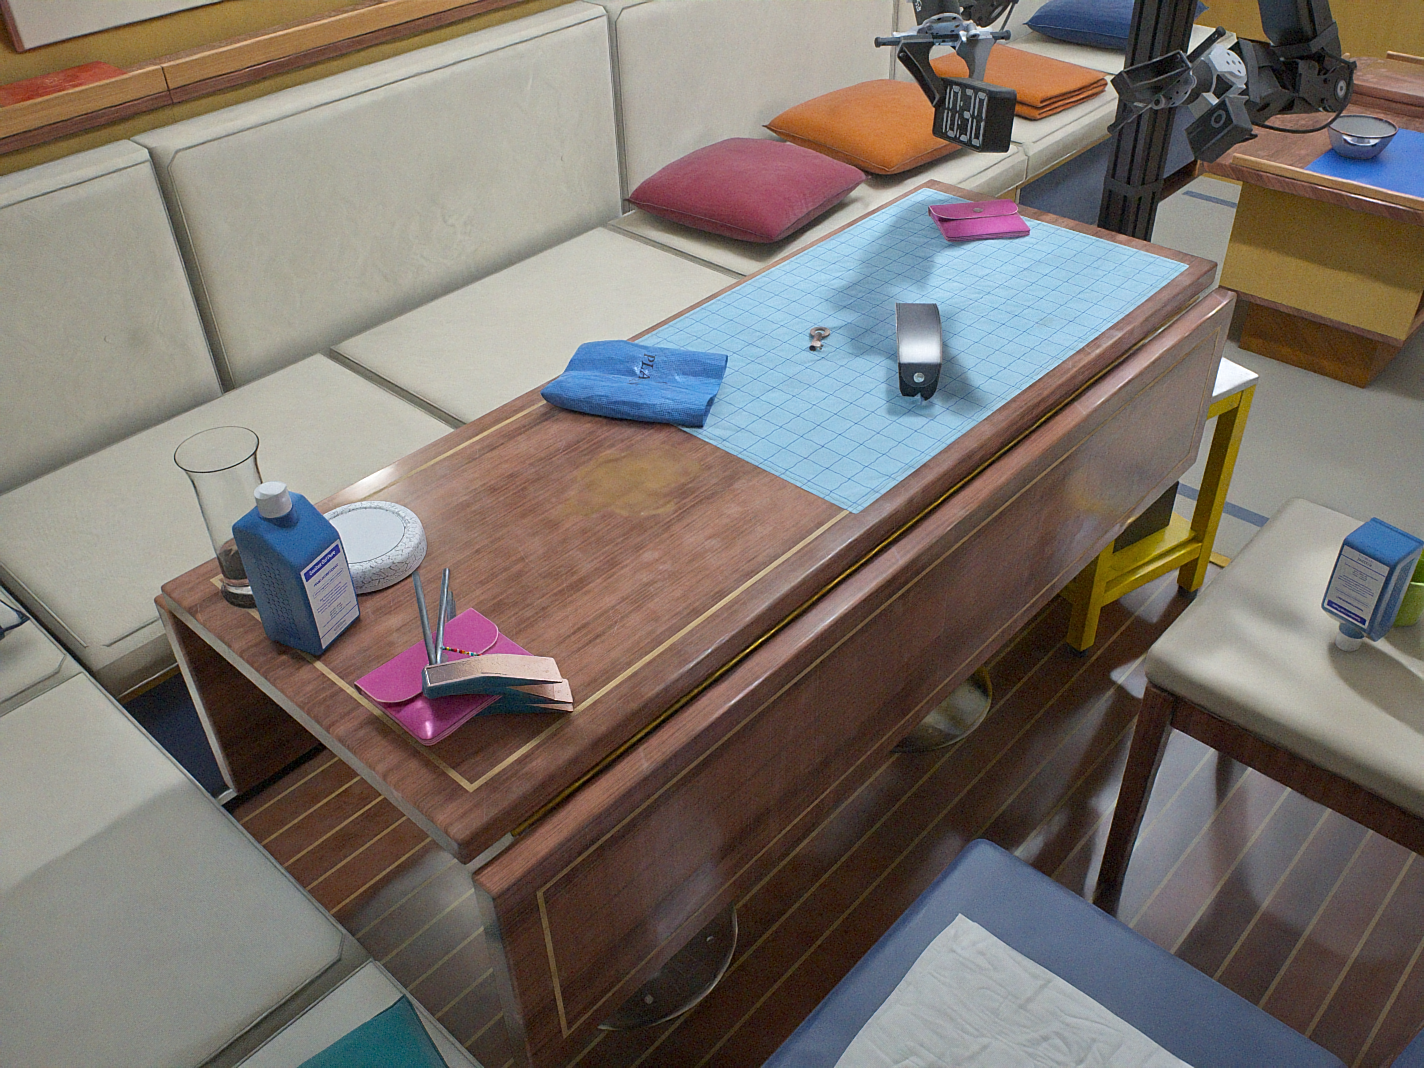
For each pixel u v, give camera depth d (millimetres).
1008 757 2056
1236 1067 1146
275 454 2045
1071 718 2120
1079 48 3570
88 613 1744
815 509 1372
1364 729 1465
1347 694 1510
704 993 1729
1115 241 1877
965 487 1459
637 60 2653
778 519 1360
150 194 2004
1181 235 3569
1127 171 1898
